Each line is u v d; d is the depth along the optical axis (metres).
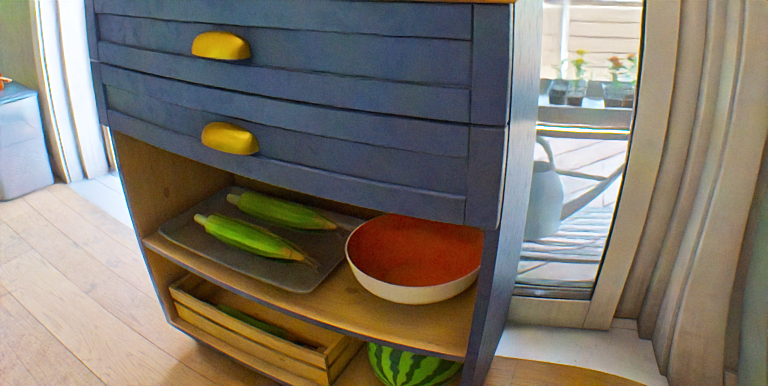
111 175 1.705
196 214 0.825
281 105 0.536
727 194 0.612
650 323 0.767
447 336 0.545
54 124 1.532
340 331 0.577
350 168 0.516
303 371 0.661
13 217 1.223
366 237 0.749
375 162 0.501
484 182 0.443
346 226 0.878
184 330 0.770
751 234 0.609
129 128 0.680
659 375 0.693
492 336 0.604
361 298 0.651
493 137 0.435
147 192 0.797
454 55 0.452
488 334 0.542
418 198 0.476
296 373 0.675
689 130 0.777
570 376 0.718
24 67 1.641
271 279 0.692
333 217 0.895
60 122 1.553
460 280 0.581
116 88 0.695
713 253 0.624
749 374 0.583
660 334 0.720
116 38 0.678
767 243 0.544
